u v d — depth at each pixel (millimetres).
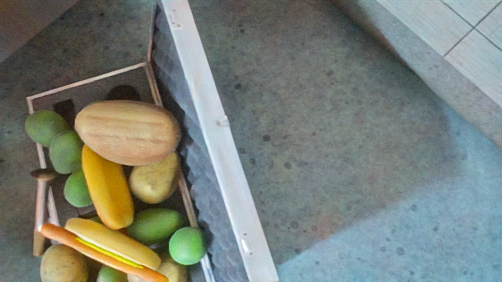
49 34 813
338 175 753
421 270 717
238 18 823
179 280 634
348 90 790
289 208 740
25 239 726
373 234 730
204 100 506
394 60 804
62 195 688
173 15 517
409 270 717
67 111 761
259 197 744
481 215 738
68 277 572
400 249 724
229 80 793
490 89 668
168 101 678
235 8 828
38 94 724
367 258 721
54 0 650
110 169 624
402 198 744
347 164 758
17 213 736
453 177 753
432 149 765
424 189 748
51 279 567
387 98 787
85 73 795
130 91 762
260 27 819
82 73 795
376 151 764
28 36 665
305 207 740
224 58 804
